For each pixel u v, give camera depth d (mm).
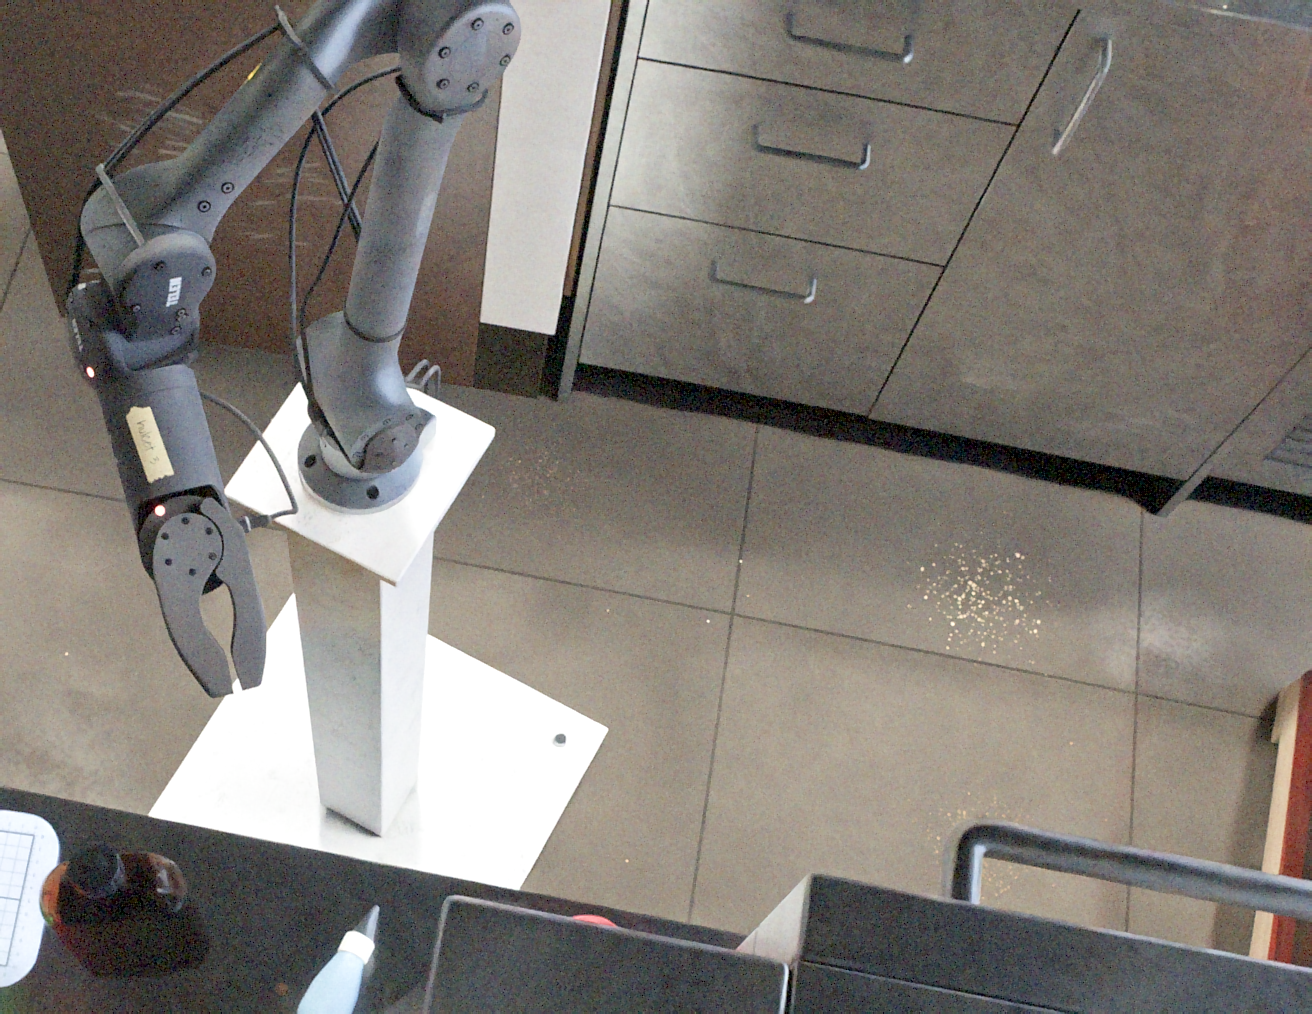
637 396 2302
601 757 2106
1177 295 1802
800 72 1619
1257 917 1995
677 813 2079
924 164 1702
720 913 2032
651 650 2160
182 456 968
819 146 1712
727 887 2044
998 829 646
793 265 1907
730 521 2230
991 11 1492
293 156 1908
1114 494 2248
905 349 2011
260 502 1263
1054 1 1437
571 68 1680
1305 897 636
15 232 2407
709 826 2072
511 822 2061
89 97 1879
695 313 2037
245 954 1095
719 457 2266
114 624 2174
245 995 1085
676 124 1728
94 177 2022
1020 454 2266
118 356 947
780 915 639
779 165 1753
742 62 1623
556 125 1766
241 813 2065
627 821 2075
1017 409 2076
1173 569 2206
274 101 846
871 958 590
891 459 2266
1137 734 2117
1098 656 2158
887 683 2143
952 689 2140
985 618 2178
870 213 1793
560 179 1849
